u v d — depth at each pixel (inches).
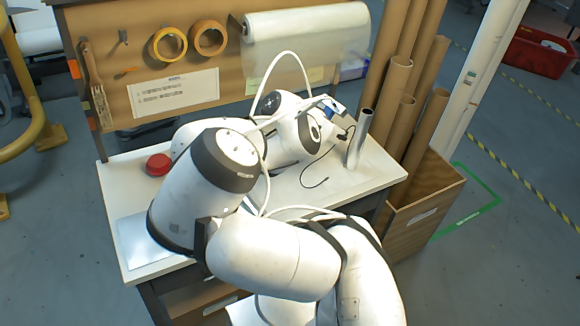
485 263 82.52
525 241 88.11
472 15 207.74
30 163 92.29
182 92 46.86
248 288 18.92
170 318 54.09
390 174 51.07
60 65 110.00
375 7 197.63
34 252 73.85
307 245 20.16
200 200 18.52
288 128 32.89
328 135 36.40
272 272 18.53
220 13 42.22
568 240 89.23
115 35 37.85
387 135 61.99
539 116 132.67
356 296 22.26
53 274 70.85
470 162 108.78
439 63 62.69
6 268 70.19
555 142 121.23
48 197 84.93
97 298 68.50
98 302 67.94
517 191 101.29
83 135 102.15
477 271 80.78
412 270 79.90
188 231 19.55
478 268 81.39
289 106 33.26
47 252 74.29
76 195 86.35
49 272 71.04
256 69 41.81
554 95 146.73
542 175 107.51
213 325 59.92
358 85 134.82
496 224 91.57
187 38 42.29
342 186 48.54
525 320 72.28
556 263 83.63
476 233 88.93
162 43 41.16
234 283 18.61
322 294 20.65
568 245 88.00
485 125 124.14
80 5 34.07
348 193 47.77
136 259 37.94
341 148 54.12
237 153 18.32
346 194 47.61
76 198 85.69
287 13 41.62
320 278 20.14
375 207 56.37
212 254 18.35
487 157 111.33
